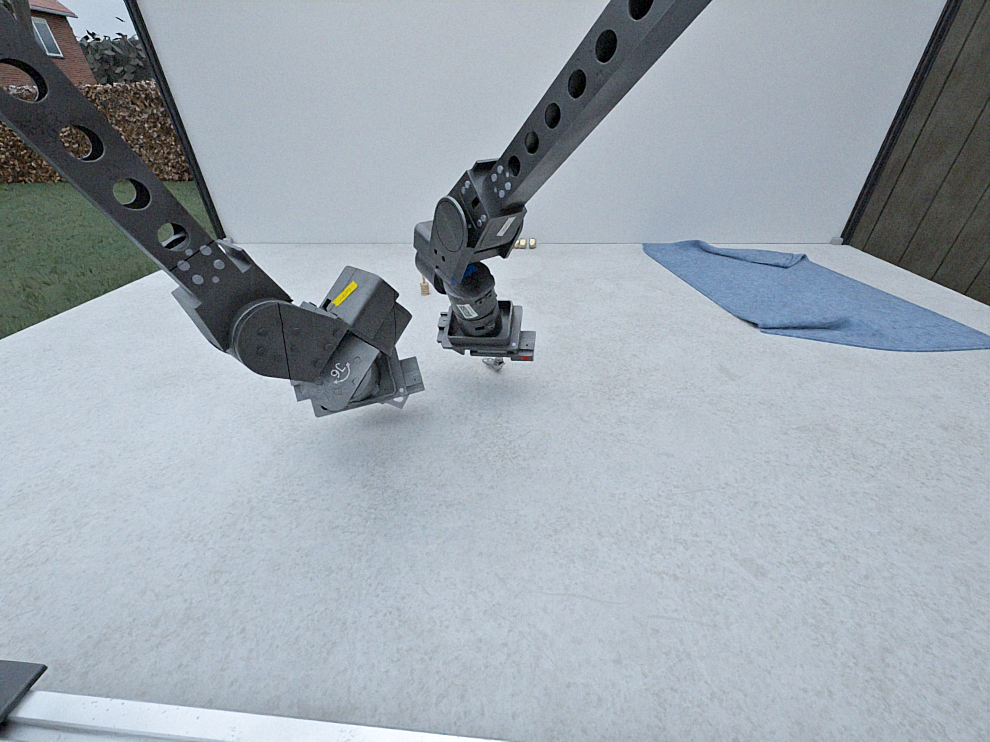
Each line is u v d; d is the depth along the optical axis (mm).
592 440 494
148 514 417
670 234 1174
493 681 288
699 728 264
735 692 280
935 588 336
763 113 998
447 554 372
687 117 1016
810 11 890
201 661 303
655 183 1104
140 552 381
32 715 246
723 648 302
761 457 464
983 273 1484
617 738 261
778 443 482
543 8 927
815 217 1115
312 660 302
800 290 860
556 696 280
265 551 379
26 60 180
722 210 1127
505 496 426
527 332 562
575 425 518
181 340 743
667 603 331
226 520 409
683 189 1106
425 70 1011
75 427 539
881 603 327
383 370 469
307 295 913
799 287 874
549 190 1138
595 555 367
